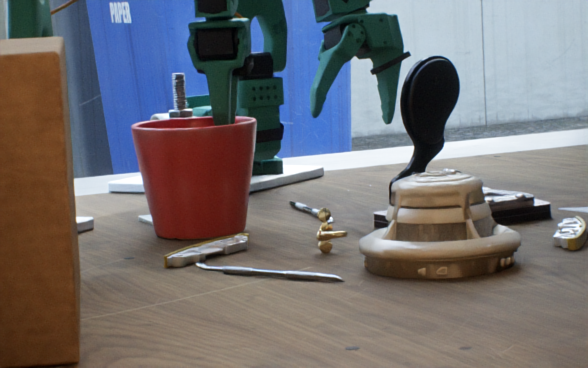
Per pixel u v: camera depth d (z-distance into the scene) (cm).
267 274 123.7
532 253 128.2
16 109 96.4
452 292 114.4
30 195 97.0
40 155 96.8
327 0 155.1
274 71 175.9
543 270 120.9
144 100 399.1
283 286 119.9
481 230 122.2
